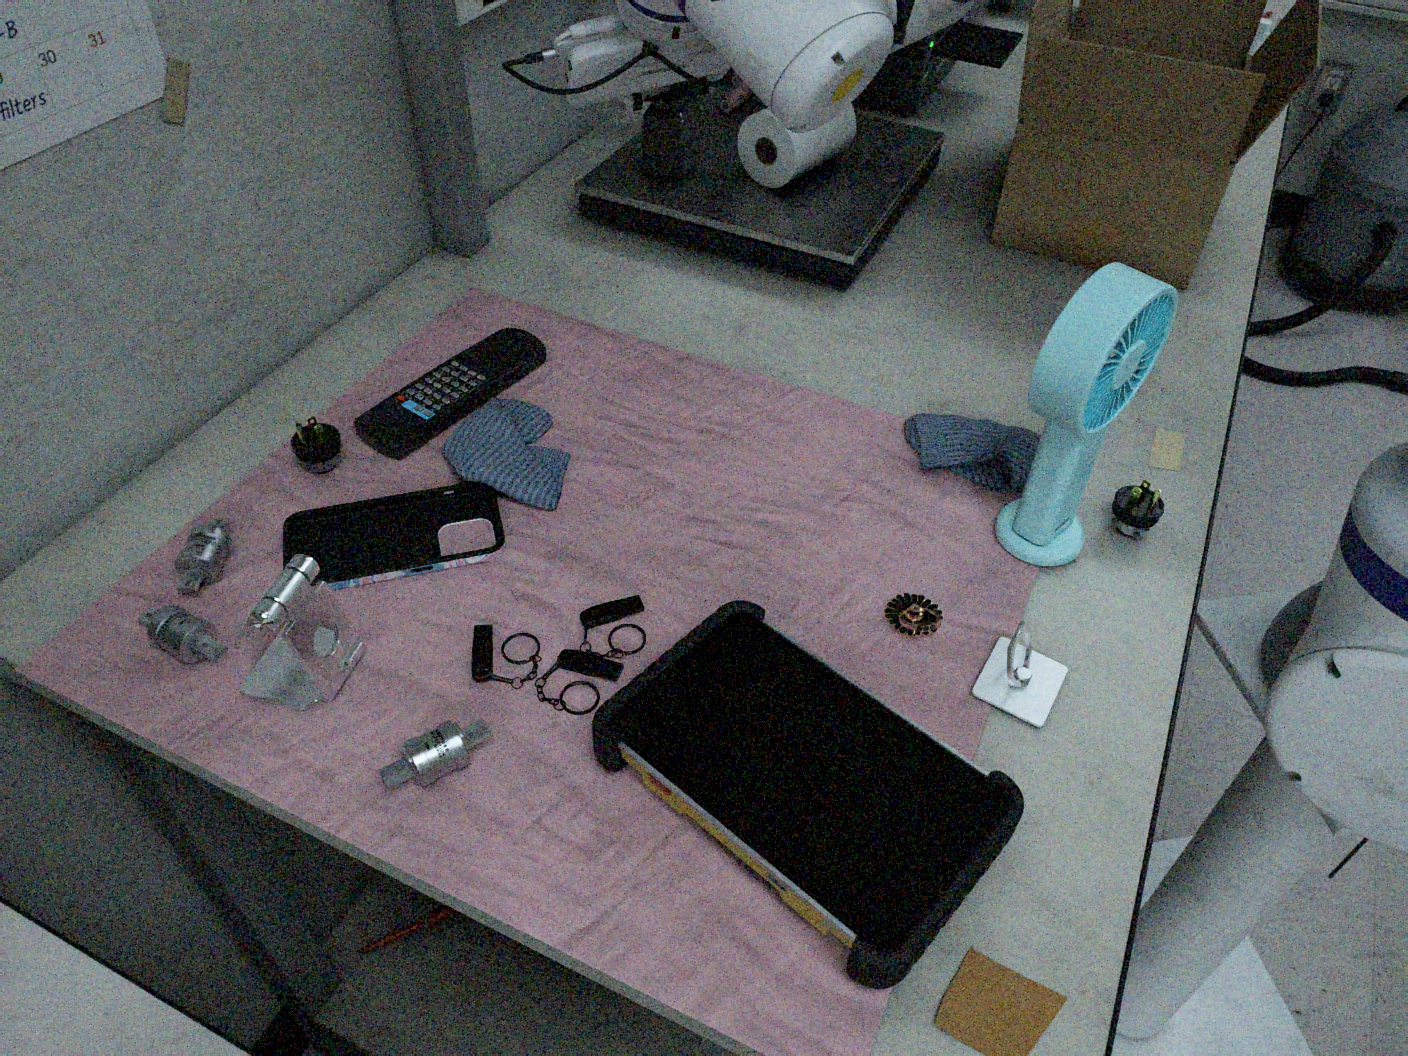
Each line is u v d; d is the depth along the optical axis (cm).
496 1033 118.3
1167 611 73.2
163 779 83.2
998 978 54.7
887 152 112.7
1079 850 60.1
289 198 87.5
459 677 67.4
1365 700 60.8
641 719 61.2
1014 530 76.6
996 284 103.0
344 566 73.6
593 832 59.9
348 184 93.3
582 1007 120.6
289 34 81.8
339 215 93.5
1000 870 59.1
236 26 77.2
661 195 104.4
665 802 61.4
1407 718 59.5
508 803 61.1
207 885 97.9
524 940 57.8
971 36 129.9
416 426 82.2
